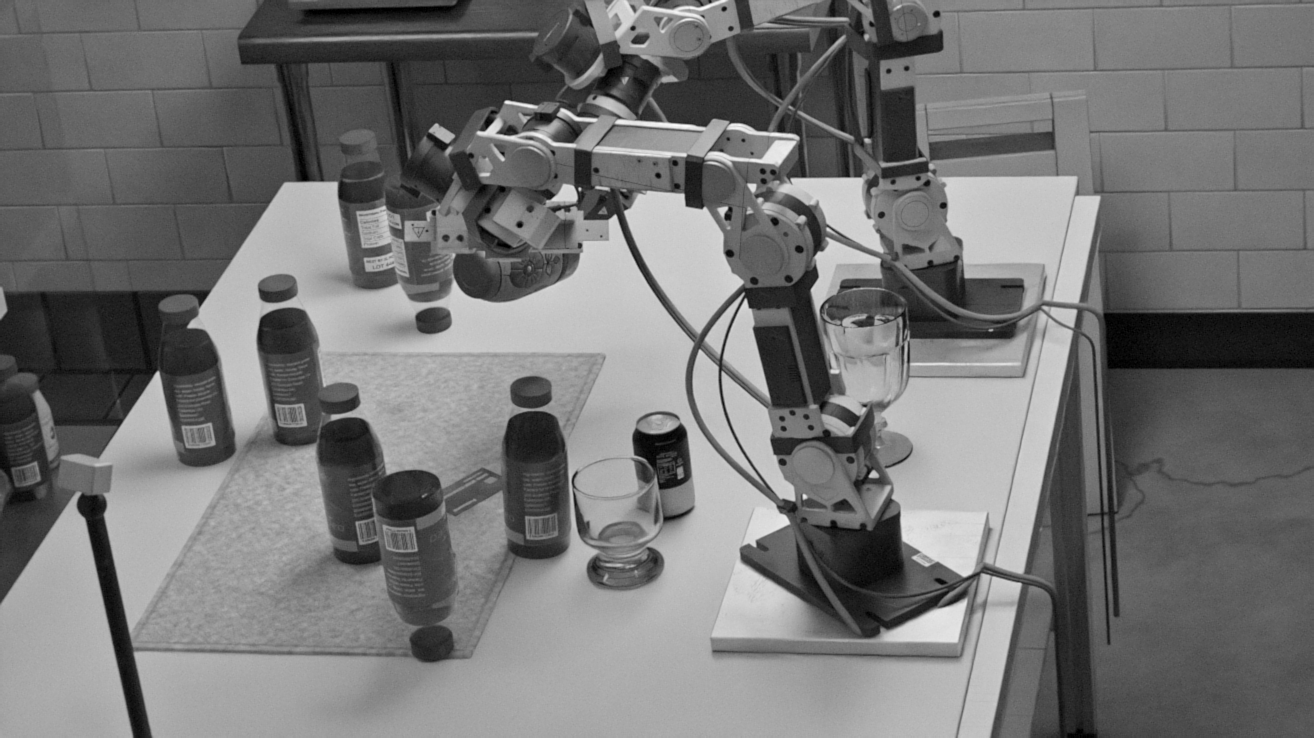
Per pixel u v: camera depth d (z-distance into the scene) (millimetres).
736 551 3451
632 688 3251
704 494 3558
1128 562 4866
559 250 3401
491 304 3996
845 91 5124
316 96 5404
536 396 3389
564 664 3300
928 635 3246
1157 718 4520
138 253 5611
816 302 3914
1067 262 3943
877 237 4045
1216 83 5104
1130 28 5087
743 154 3198
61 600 3506
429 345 3921
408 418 3763
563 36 3555
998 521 3449
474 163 3231
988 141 4938
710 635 3288
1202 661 4626
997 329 3752
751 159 3135
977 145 4941
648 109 5304
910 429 3633
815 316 3259
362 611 3417
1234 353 5315
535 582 3439
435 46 4644
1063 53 5127
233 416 3819
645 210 4177
